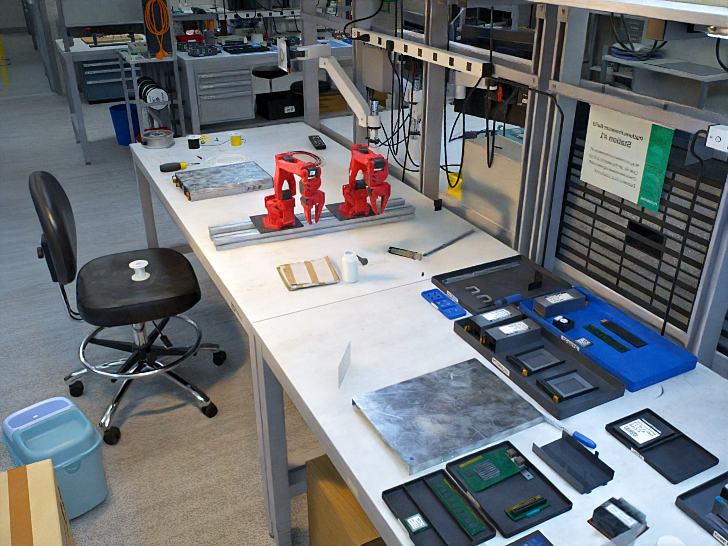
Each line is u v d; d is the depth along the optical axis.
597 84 1.797
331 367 1.585
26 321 3.344
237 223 2.256
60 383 2.889
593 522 1.161
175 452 2.510
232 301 1.904
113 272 2.646
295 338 1.697
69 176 5.289
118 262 2.706
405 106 6.626
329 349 1.653
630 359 1.607
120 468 2.435
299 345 1.668
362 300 1.868
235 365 3.008
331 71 2.821
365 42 2.669
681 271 1.693
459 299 1.837
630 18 7.067
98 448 2.156
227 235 2.169
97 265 2.676
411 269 2.036
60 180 5.206
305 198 1.987
